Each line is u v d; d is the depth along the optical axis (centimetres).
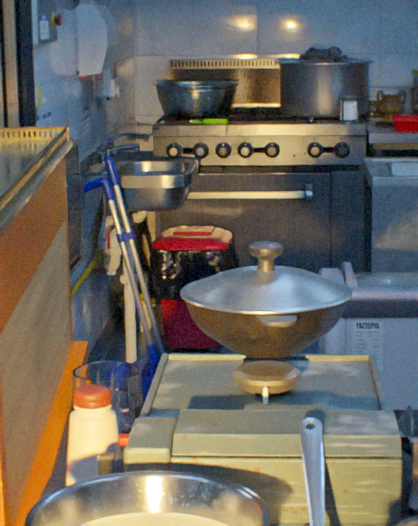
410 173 421.5
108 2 508.1
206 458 112.2
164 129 507.6
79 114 438.1
